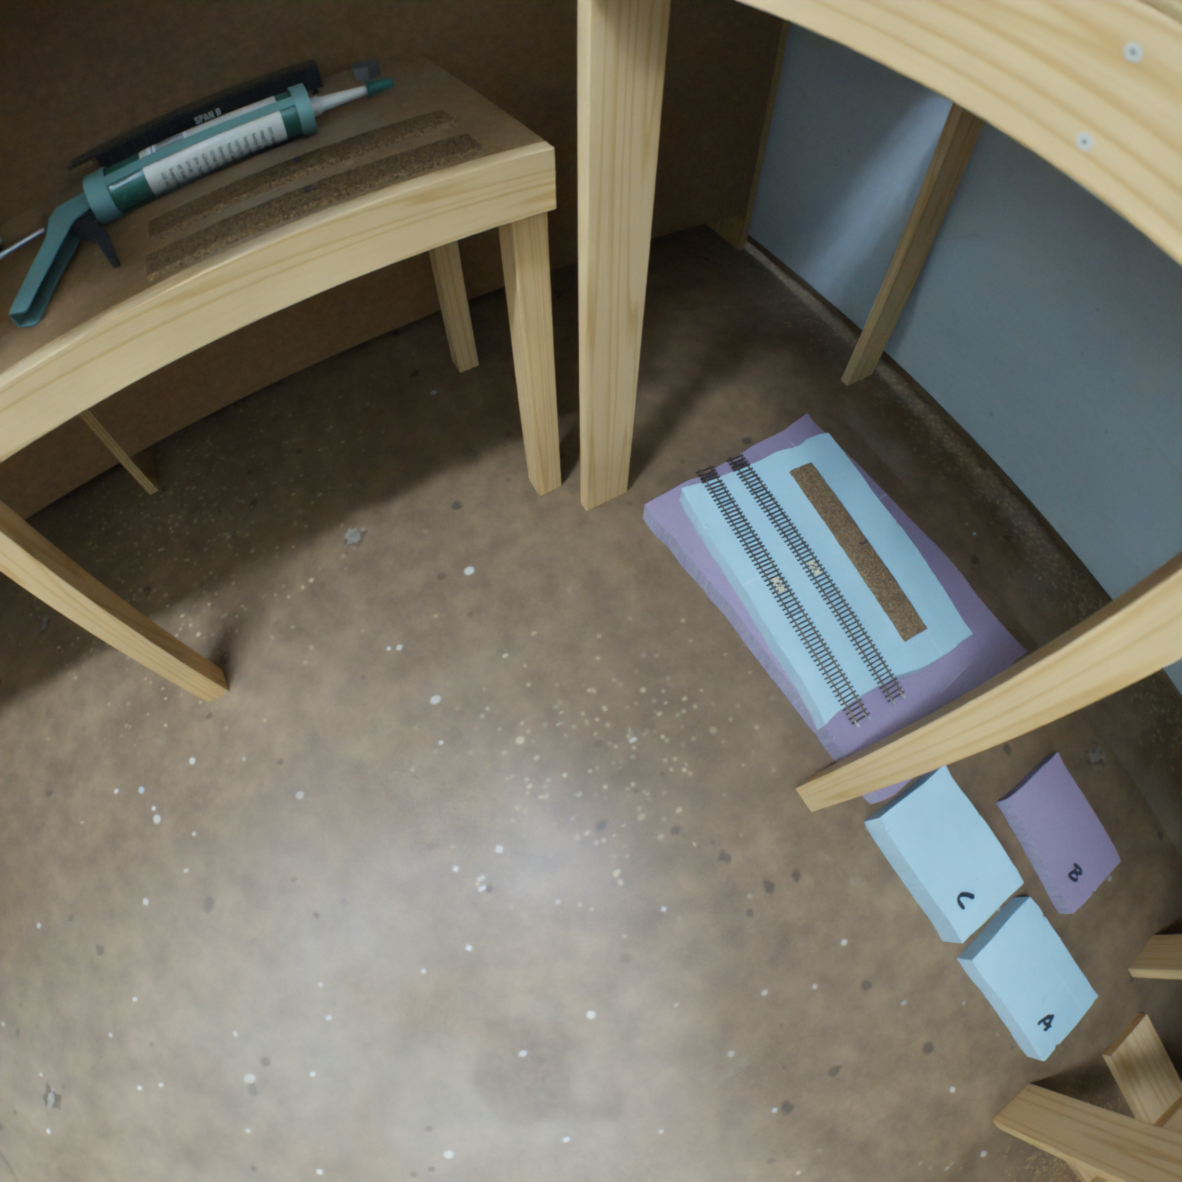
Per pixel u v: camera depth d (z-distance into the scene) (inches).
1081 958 23.92
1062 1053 21.36
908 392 43.08
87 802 27.11
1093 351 28.84
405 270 36.22
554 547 35.98
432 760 29.85
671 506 35.74
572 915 26.36
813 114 37.93
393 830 28.01
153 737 29.39
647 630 33.60
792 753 30.34
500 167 18.49
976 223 31.82
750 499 34.68
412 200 17.83
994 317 34.16
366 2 21.92
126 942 23.63
